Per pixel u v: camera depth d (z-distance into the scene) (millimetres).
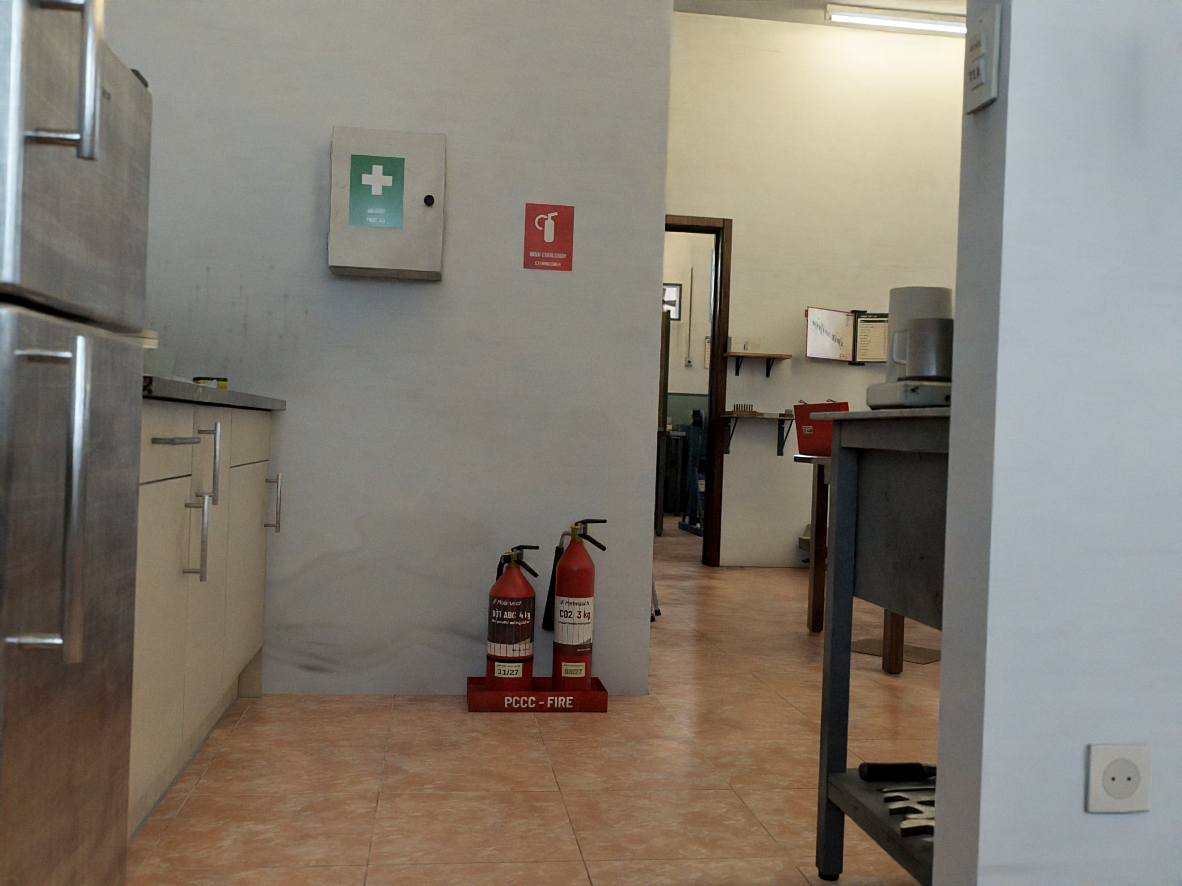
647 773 2606
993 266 1358
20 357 1112
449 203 3289
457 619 3307
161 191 3171
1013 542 1345
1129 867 1372
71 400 1135
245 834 2128
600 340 3360
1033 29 1341
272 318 3220
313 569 3245
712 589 5821
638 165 3370
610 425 3367
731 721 3114
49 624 1225
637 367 3377
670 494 11720
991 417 1350
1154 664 1374
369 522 3267
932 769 1978
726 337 6845
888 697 3481
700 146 6825
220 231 3196
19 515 1125
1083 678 1360
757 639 4410
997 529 1342
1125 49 1358
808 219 6930
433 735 2861
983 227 1387
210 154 3190
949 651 1437
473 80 3295
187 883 1894
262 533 3109
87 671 1368
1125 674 1368
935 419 1621
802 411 4602
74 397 1134
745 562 6897
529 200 3324
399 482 3278
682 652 4087
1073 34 1348
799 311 6928
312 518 3243
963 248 1438
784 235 6909
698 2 6638
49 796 1246
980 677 1354
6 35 1089
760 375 6897
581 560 3197
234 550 2679
